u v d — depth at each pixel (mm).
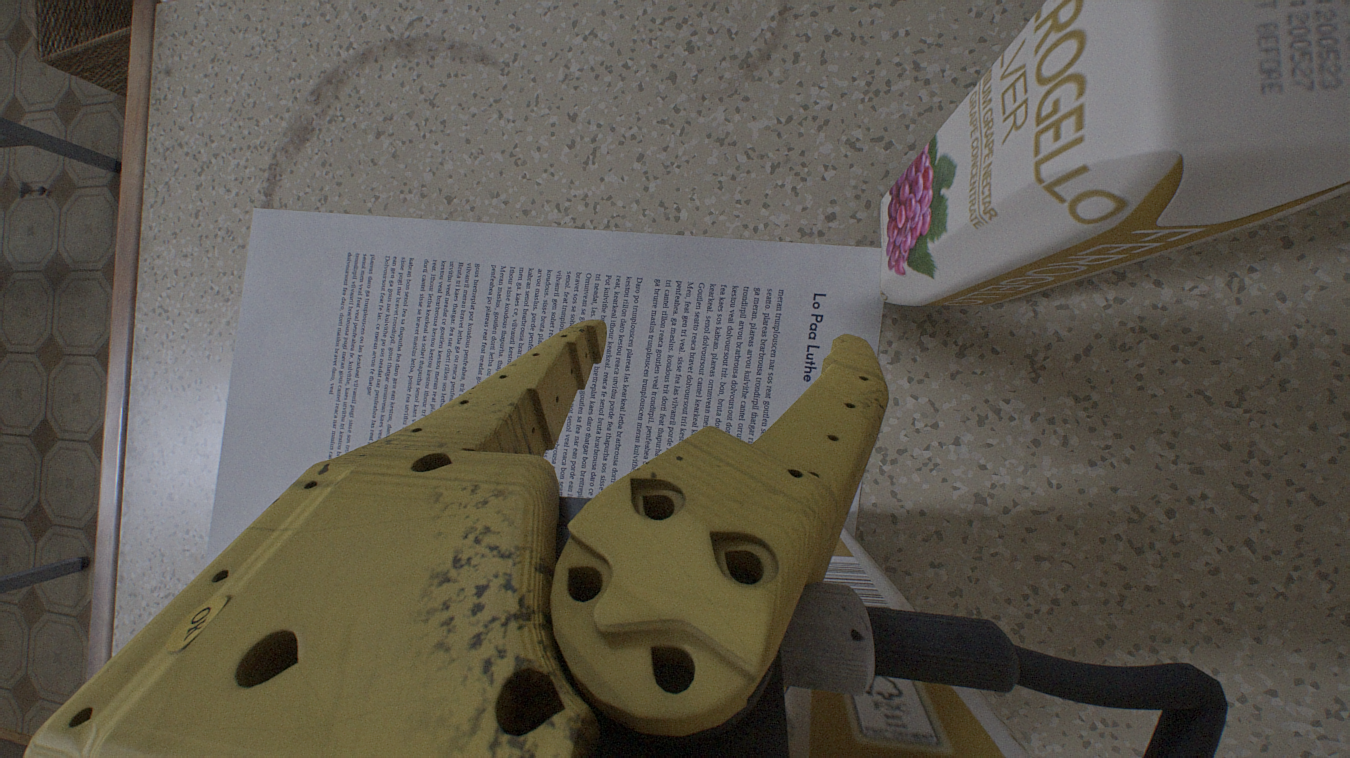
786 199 163
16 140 1300
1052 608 142
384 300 197
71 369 1516
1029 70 73
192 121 224
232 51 221
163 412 222
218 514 212
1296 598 130
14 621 1532
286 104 212
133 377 227
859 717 64
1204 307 136
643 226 174
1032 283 105
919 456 151
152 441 223
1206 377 136
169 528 219
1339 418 129
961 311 150
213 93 222
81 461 1491
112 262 1492
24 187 1595
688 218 170
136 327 228
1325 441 129
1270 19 53
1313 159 53
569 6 184
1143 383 139
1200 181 57
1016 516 145
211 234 219
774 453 63
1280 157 54
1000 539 145
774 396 161
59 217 1553
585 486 175
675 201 172
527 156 185
